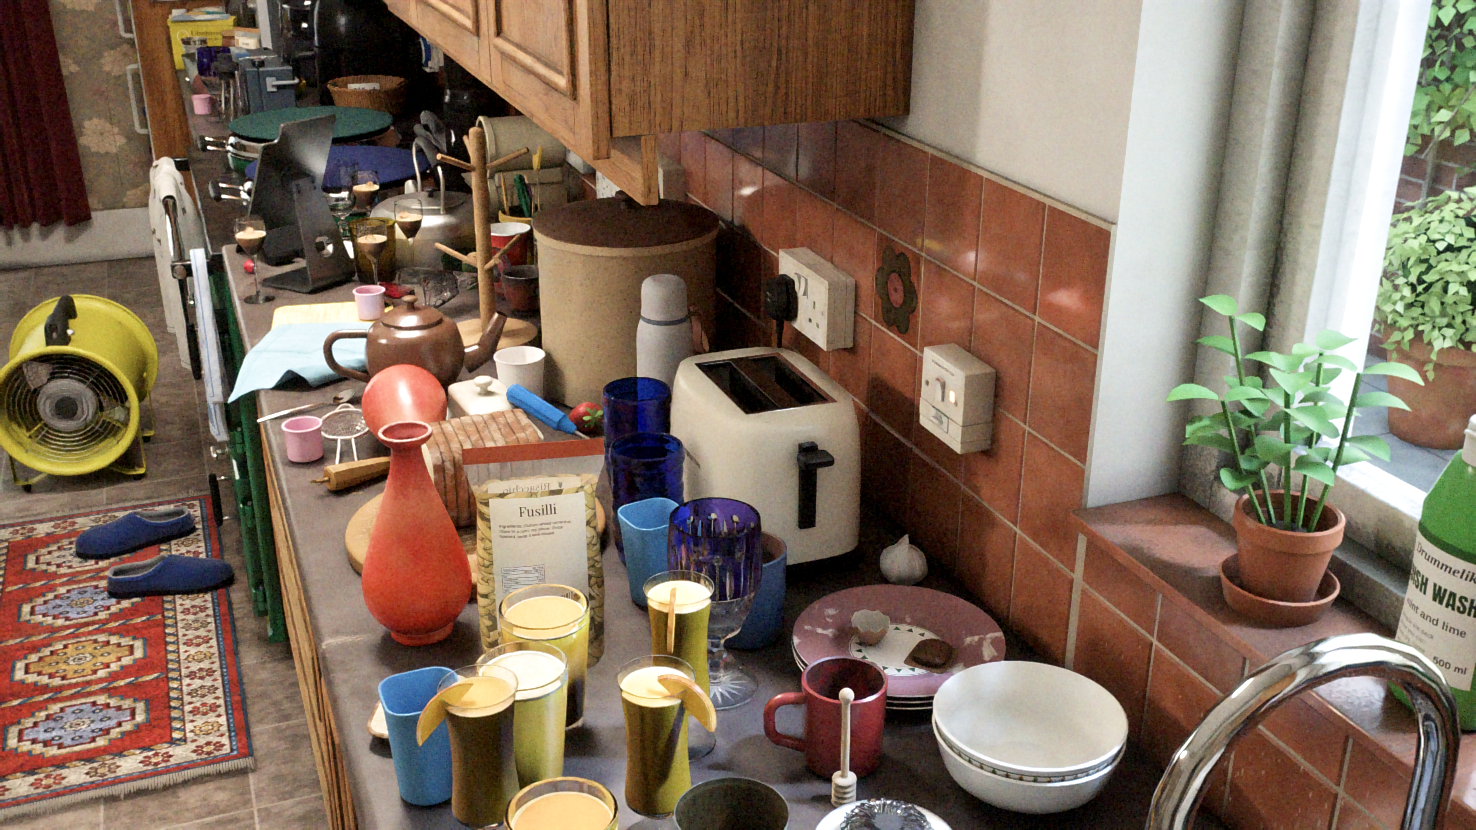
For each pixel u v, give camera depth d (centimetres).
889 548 156.7
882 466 172.2
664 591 125.6
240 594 336.8
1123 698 131.8
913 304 159.1
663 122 145.8
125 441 381.3
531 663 122.6
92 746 281.9
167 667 307.5
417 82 402.3
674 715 110.4
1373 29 114.8
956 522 156.9
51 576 343.0
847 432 152.5
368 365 201.0
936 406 149.7
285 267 261.5
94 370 391.9
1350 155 118.6
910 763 128.0
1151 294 128.1
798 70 149.1
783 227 190.2
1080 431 132.2
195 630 321.1
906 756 128.9
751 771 126.7
